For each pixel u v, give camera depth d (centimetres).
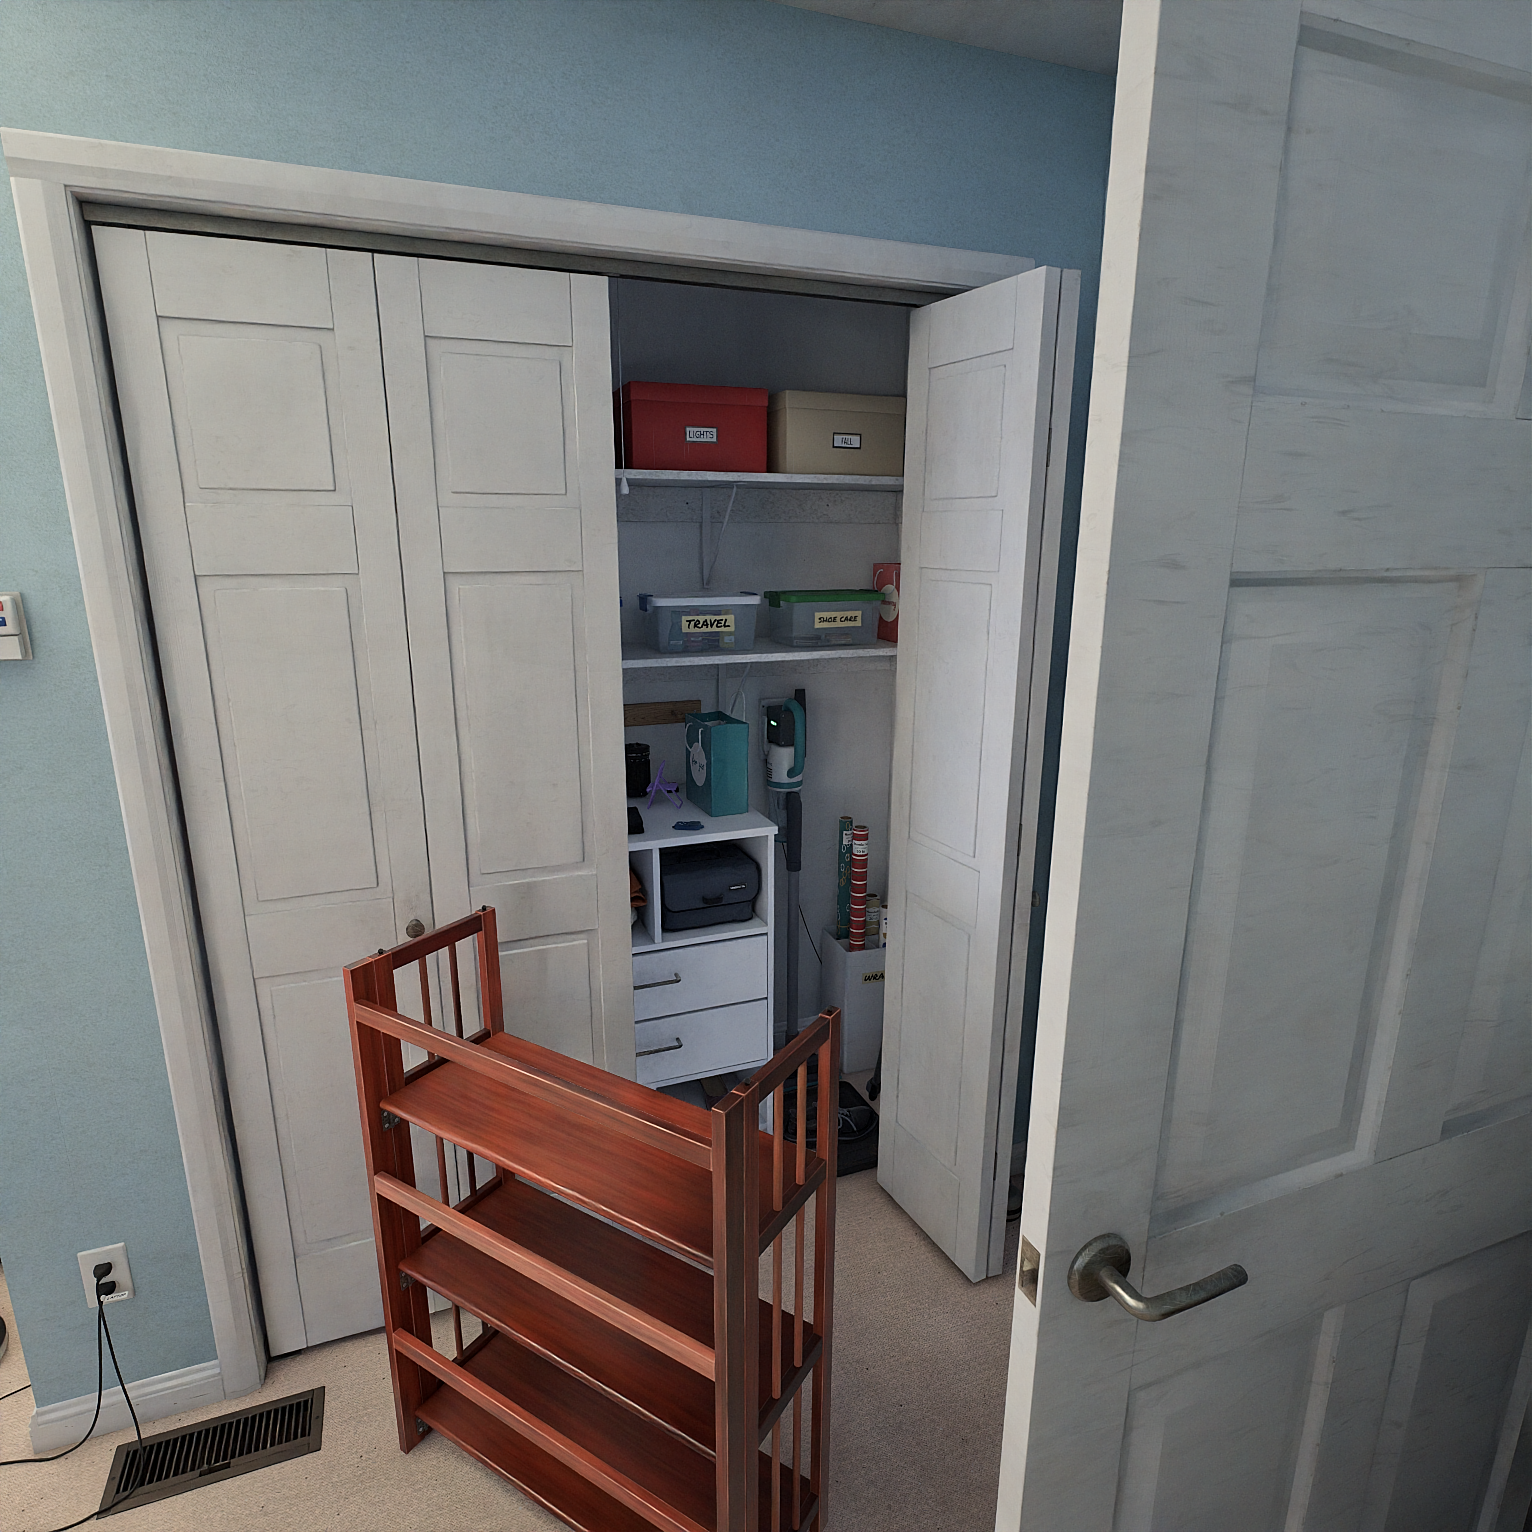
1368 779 81.9
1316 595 75.8
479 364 157.3
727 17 154.8
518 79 146.2
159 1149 164.2
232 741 157.5
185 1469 167.1
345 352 149.8
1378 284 69.4
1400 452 73.7
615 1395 135.6
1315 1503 107.3
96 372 135.6
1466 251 71.8
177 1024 158.9
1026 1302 83.8
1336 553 73.8
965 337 172.2
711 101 156.9
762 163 162.2
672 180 157.6
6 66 124.7
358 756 164.9
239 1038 168.6
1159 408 64.5
